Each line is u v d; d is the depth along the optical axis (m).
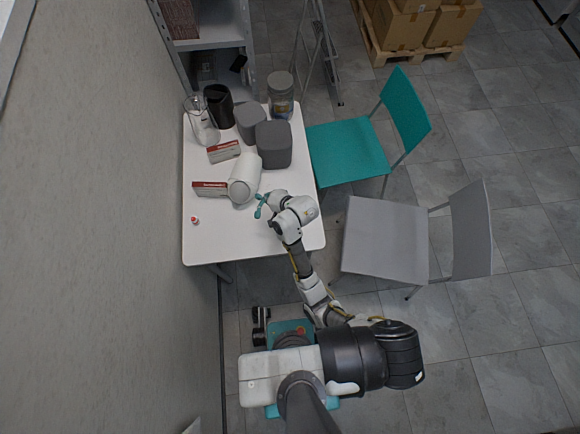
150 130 0.970
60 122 0.542
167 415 0.840
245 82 1.632
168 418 0.844
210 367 1.344
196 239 1.102
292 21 2.703
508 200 1.997
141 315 0.759
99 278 0.602
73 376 0.498
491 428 1.489
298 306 1.715
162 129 1.087
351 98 2.344
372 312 1.705
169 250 1.011
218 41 1.267
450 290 1.758
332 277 1.783
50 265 0.477
